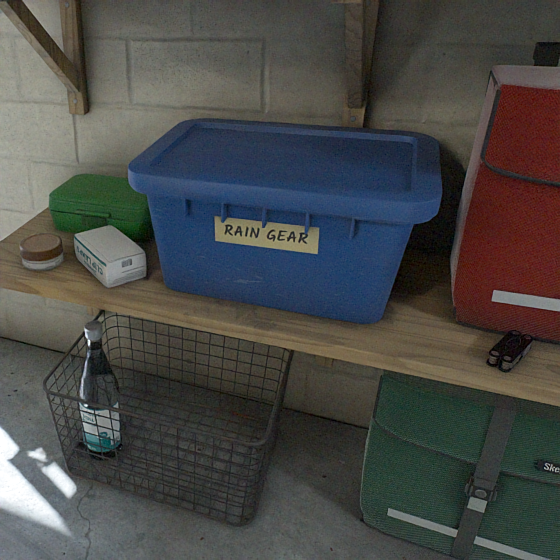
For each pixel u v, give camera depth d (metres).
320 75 0.983
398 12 0.900
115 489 1.130
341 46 0.951
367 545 1.004
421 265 0.973
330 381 1.223
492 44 0.868
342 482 1.120
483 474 0.874
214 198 0.794
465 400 0.841
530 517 0.883
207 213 0.836
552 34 0.835
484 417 0.839
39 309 1.481
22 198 1.353
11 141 1.298
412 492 0.954
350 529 1.032
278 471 1.150
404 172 0.805
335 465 1.157
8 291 1.499
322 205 0.740
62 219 1.131
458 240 0.795
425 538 0.982
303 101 1.011
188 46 1.052
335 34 0.948
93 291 0.948
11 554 1.019
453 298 0.813
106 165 1.225
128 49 1.100
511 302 0.773
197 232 0.860
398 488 0.964
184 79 1.080
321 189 0.744
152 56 1.087
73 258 1.050
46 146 1.266
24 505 1.107
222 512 1.038
